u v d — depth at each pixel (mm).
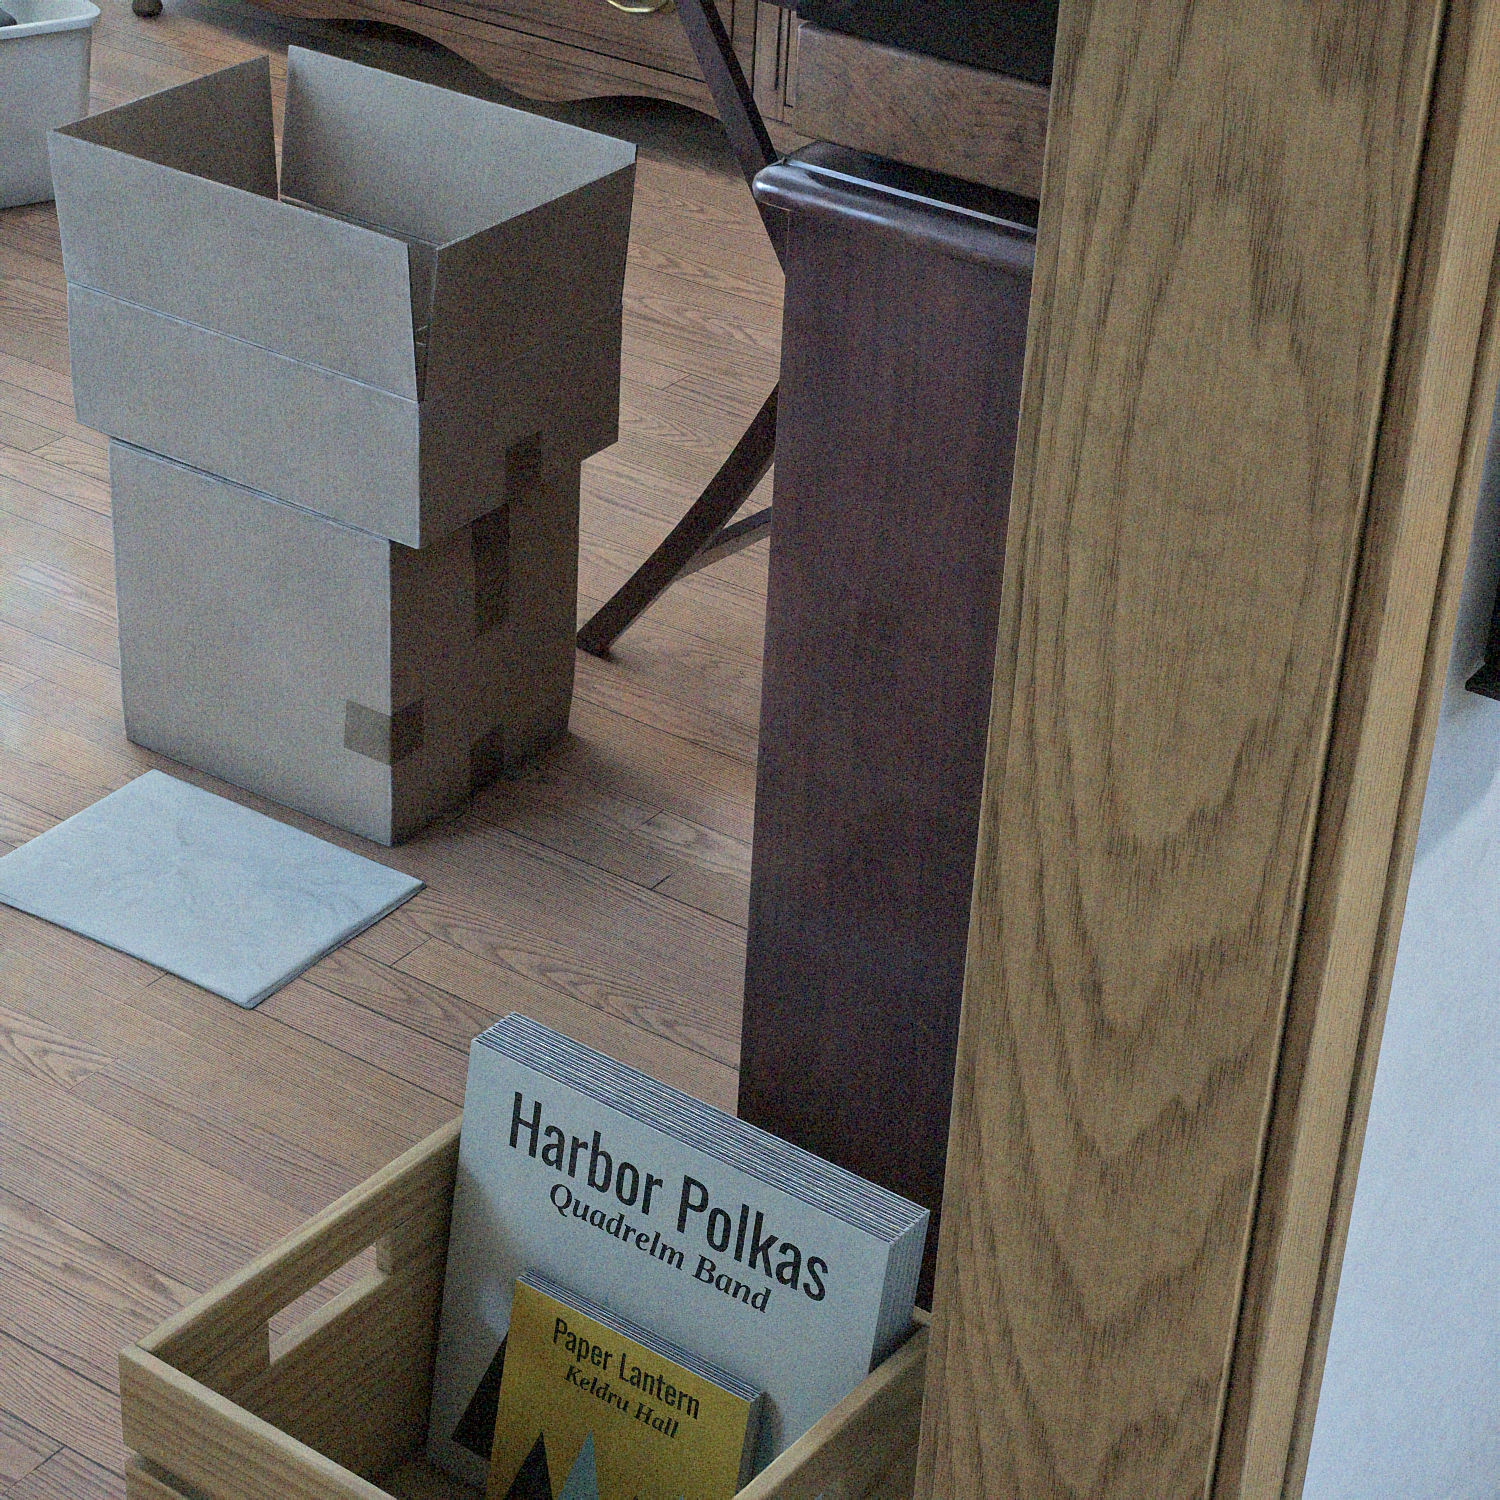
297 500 2741
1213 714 1153
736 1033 2642
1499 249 1076
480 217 2873
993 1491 1371
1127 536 1144
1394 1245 1420
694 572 3338
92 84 4516
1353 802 1143
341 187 2951
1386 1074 1326
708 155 4391
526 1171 2058
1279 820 1155
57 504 3402
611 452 3575
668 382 3743
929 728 1916
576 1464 2073
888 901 1988
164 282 2725
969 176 1751
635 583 3102
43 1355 2271
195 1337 1936
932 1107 2034
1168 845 1187
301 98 2947
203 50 4661
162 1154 2471
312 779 2875
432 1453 2177
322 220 2583
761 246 4117
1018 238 1742
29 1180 2437
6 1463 2178
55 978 2664
